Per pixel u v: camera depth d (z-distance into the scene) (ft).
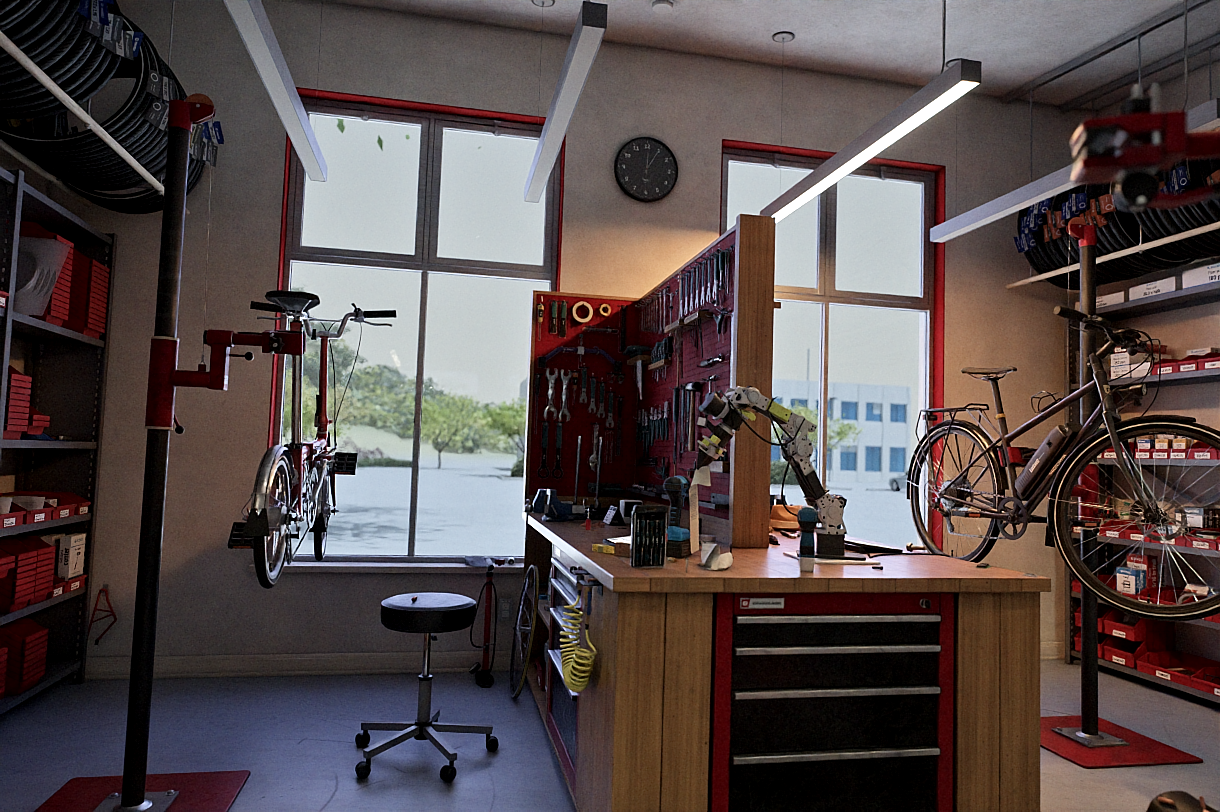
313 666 13.497
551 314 14.183
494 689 12.995
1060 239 14.858
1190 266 15.070
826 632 7.135
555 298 14.214
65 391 12.769
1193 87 15.182
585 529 10.938
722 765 6.844
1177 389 15.218
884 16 13.704
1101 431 9.818
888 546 10.018
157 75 10.530
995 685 7.418
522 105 14.823
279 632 13.459
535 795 8.999
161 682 12.758
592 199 15.002
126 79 13.440
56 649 12.543
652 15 14.095
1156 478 15.575
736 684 6.936
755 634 6.997
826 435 16.077
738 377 9.361
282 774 9.339
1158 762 10.607
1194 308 14.950
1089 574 9.556
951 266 16.509
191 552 13.246
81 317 12.155
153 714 11.246
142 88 10.319
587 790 7.630
